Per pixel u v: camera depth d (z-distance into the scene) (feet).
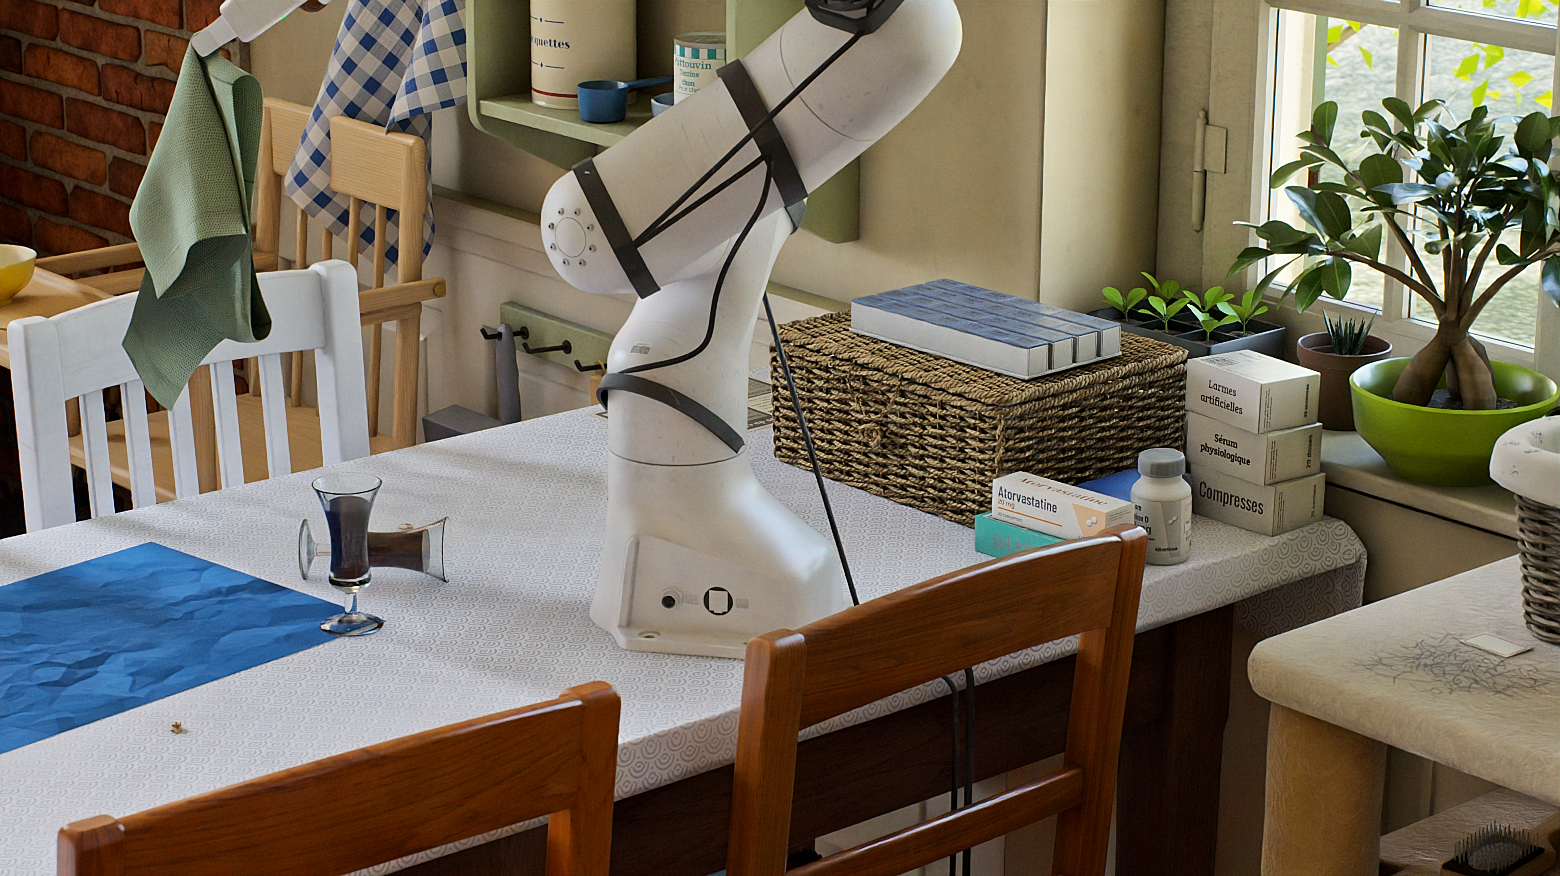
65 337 9.560
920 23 7.810
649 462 8.502
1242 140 10.458
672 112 8.227
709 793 8.407
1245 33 10.367
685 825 8.377
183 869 6.758
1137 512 9.165
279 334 10.084
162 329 9.251
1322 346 10.027
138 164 14.657
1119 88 10.625
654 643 8.503
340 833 6.930
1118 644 8.639
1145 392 9.658
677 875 8.397
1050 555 8.222
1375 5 9.988
